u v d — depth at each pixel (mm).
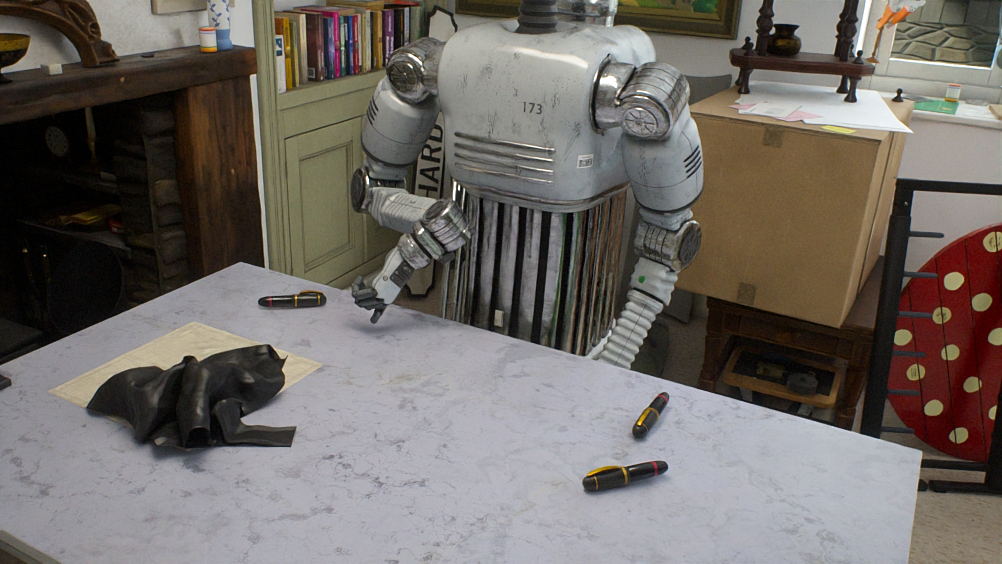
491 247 1520
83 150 2494
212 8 2139
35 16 1750
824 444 1192
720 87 2967
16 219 2426
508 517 1020
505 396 1279
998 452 2282
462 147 1433
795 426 1233
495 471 1104
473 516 1019
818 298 2287
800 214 2242
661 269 1480
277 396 1253
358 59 2945
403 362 1364
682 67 3033
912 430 2297
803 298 2309
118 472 1070
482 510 1030
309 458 1114
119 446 1121
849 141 2121
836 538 1007
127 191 2166
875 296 2500
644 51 1463
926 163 2784
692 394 1306
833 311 2279
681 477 1108
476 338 1452
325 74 2835
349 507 1025
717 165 2317
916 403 2418
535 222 1461
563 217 1449
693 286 2467
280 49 2552
